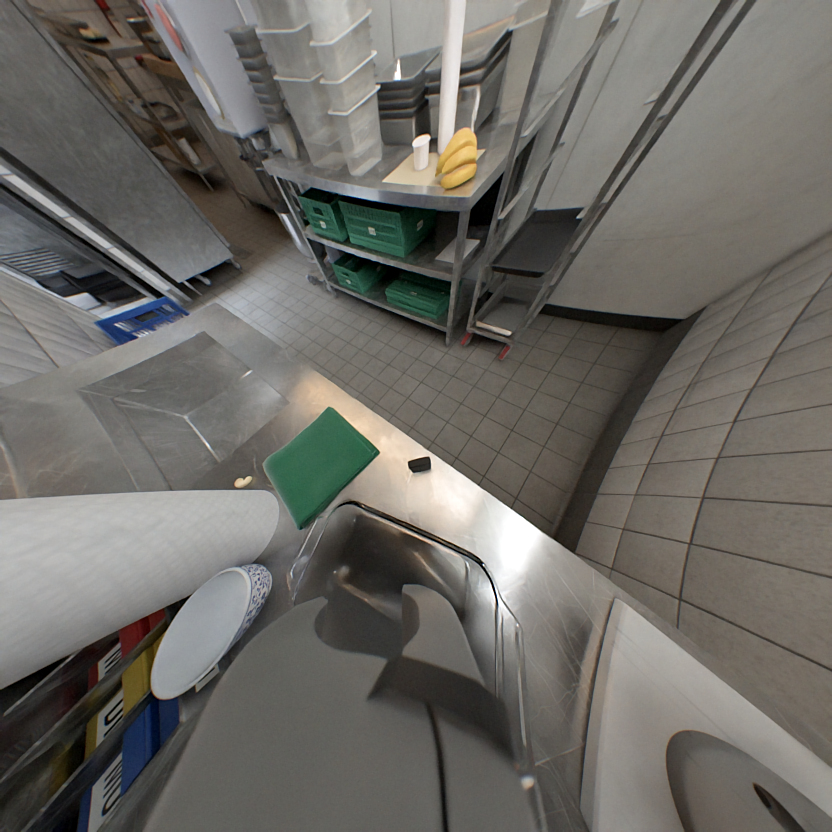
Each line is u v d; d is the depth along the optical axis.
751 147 0.958
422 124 1.188
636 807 0.188
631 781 0.191
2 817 0.234
